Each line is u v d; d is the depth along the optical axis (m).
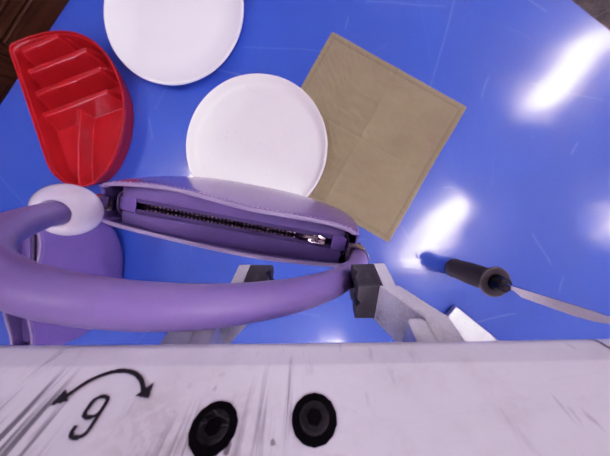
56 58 0.411
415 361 0.050
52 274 0.054
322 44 0.429
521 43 0.414
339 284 0.093
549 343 0.055
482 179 0.428
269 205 0.182
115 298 0.053
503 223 0.430
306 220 0.176
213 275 0.460
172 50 0.434
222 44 0.427
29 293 0.050
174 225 0.191
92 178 0.454
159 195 0.187
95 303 0.051
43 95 0.419
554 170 0.421
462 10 0.415
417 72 0.424
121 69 0.449
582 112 0.414
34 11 0.472
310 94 0.434
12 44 0.421
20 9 0.457
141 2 0.433
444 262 0.438
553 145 0.419
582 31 0.408
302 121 0.428
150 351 0.054
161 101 0.448
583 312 0.217
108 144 0.450
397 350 0.053
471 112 0.423
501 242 0.432
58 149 0.448
